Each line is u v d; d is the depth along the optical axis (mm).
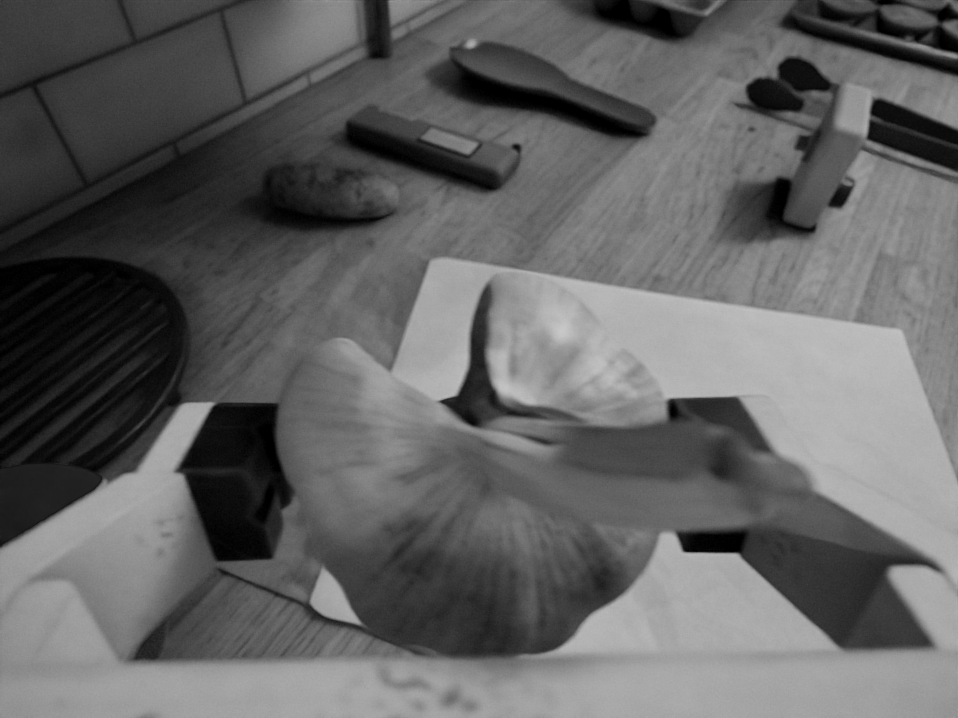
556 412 67
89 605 69
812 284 423
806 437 338
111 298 366
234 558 86
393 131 496
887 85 623
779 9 744
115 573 71
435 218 455
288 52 537
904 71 646
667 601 278
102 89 419
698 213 471
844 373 370
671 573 286
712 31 694
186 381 350
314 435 74
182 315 359
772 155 529
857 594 72
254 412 87
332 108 553
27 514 216
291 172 431
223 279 405
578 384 77
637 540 78
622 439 50
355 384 73
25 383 345
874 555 68
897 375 371
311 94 568
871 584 70
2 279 377
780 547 80
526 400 75
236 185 473
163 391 323
